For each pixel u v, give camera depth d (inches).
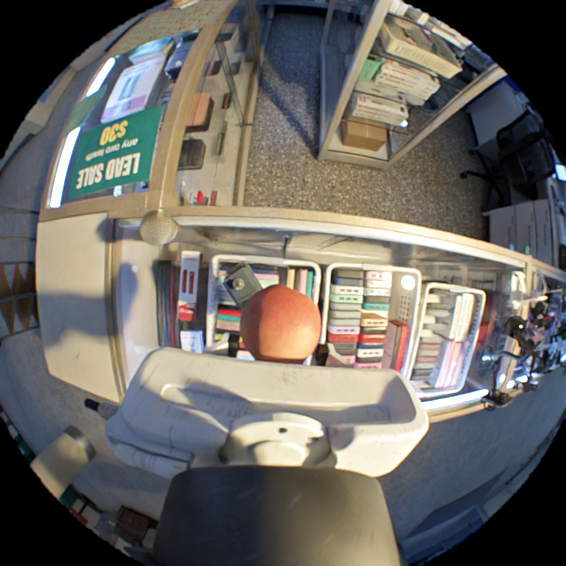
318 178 51.29
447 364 21.91
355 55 17.07
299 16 42.80
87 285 16.23
